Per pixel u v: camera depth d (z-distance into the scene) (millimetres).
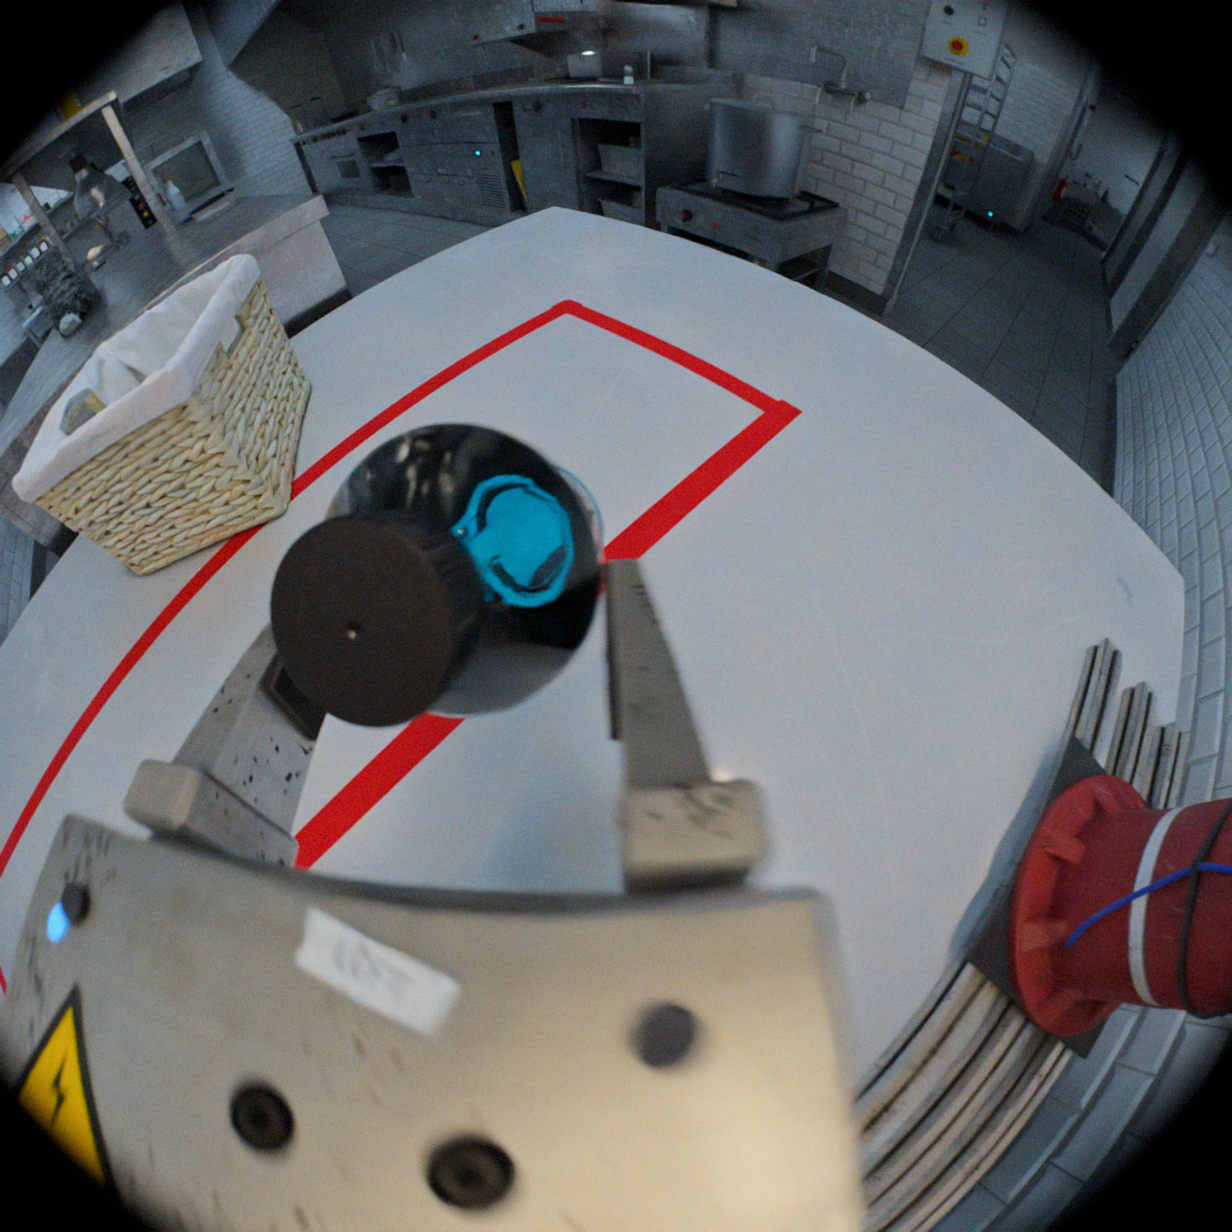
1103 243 3654
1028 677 311
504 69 1594
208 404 283
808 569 362
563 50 1394
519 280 583
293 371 458
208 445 302
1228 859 80
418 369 500
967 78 621
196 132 1805
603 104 1144
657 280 564
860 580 356
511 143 1628
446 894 54
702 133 1323
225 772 65
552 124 1346
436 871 283
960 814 274
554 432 435
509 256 628
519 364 487
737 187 1228
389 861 285
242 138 2193
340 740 322
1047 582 347
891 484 397
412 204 2527
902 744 301
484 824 295
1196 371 691
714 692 326
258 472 367
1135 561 352
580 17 1044
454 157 1832
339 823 296
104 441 238
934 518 380
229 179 2447
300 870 56
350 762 315
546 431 437
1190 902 92
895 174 1126
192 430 284
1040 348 1709
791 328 507
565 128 1335
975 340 1671
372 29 1605
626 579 95
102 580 411
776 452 415
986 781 282
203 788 58
